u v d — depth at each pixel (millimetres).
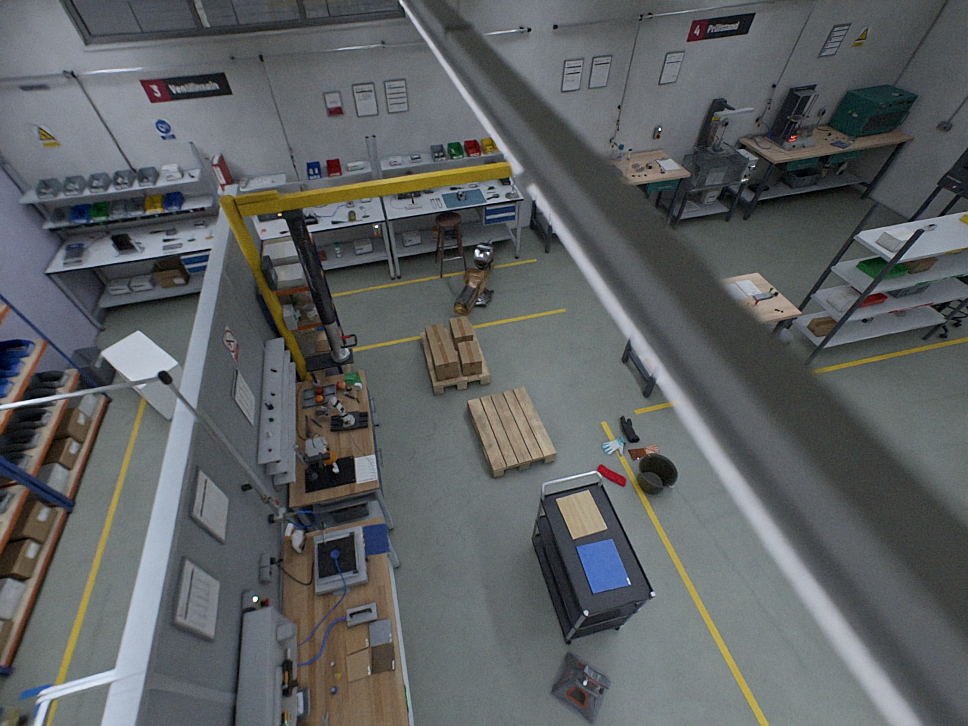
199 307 2552
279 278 3408
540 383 4800
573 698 2957
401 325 5444
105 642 3347
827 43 5743
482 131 5557
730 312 398
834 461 301
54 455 4110
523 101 737
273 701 1957
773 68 5823
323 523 2801
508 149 767
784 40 5598
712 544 3659
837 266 4339
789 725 2920
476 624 3340
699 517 3807
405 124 5291
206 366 2289
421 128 5365
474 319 5470
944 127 5958
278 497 3009
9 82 4247
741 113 5662
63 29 4067
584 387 4746
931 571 256
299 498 3176
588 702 2898
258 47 4450
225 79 4574
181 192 5267
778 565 3540
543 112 704
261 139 5053
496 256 6282
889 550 264
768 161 6376
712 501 3894
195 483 1932
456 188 5709
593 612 2604
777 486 331
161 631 1530
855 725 2917
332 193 2809
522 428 4273
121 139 4753
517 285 5860
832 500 289
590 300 5629
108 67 4315
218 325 2559
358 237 6235
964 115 5774
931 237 4018
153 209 4983
